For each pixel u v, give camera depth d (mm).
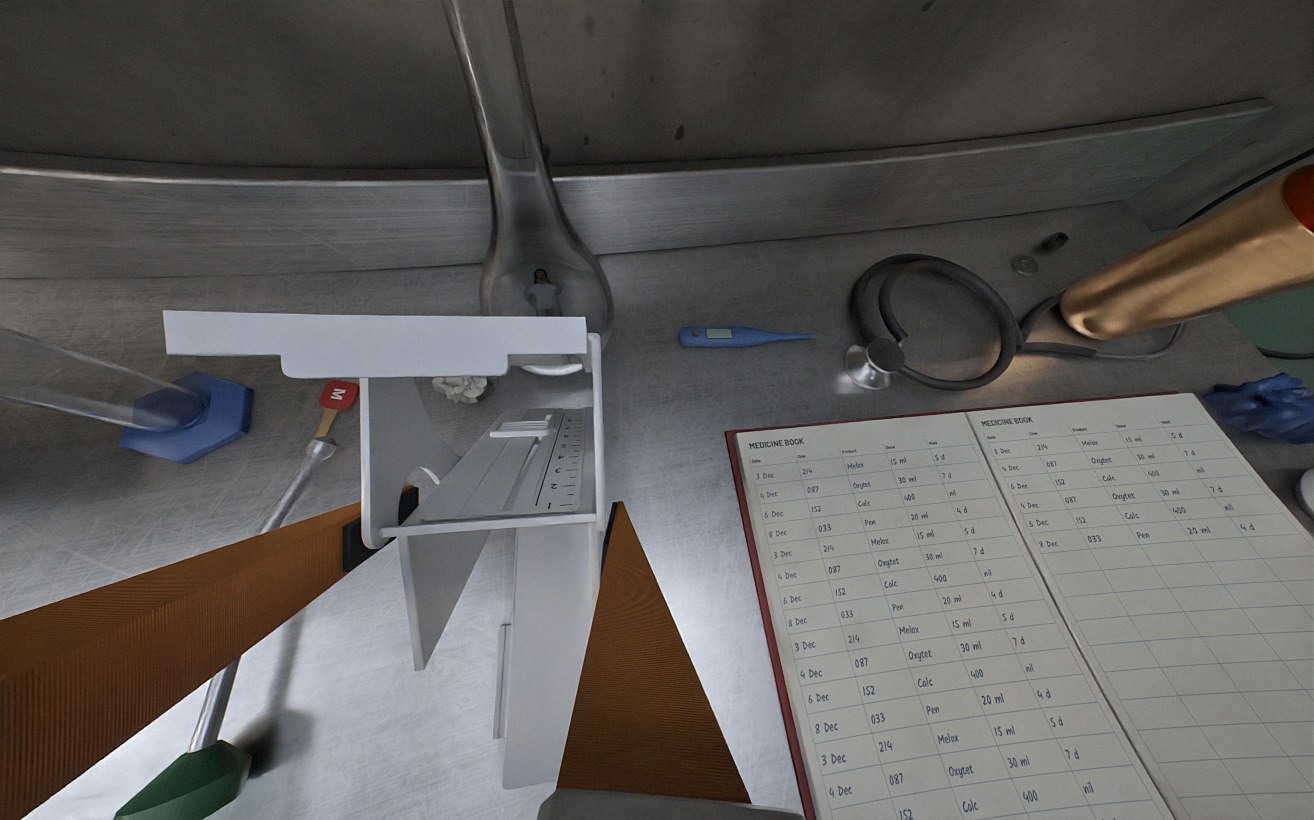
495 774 227
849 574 273
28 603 237
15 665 61
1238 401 358
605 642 68
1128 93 345
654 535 280
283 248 296
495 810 222
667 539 280
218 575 81
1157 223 551
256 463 269
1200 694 273
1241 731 269
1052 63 303
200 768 199
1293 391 349
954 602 274
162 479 261
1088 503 311
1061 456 323
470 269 340
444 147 263
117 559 245
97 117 230
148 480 260
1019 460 318
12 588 238
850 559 276
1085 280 371
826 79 272
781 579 267
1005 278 403
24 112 227
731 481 300
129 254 286
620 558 99
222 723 225
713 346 335
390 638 243
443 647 244
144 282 305
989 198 399
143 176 243
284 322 64
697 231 356
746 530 284
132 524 252
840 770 235
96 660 66
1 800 62
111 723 70
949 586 278
